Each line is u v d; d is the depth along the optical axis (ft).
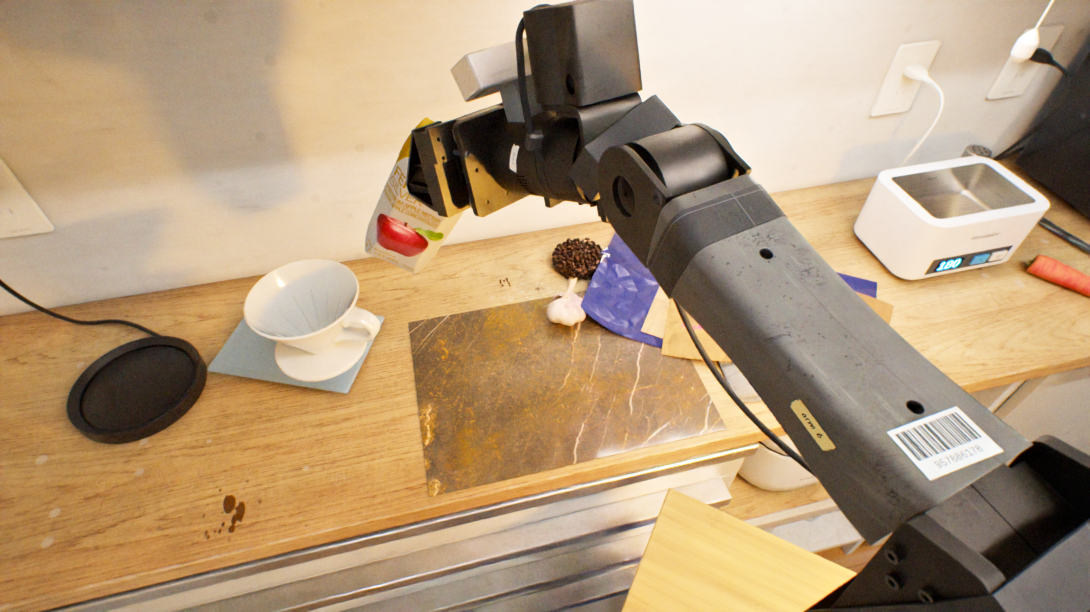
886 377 0.812
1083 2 3.157
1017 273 3.123
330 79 2.495
